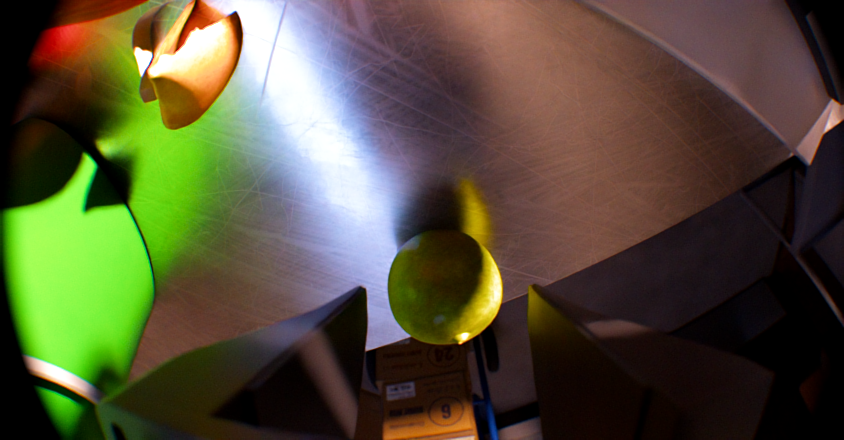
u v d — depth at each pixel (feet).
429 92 0.427
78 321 0.303
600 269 4.804
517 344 5.512
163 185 0.454
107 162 0.419
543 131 0.463
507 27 0.389
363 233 0.527
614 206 0.536
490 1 0.372
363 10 0.368
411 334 0.462
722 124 0.468
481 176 0.492
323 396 0.243
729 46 0.344
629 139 0.476
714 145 0.488
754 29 0.326
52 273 0.276
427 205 0.510
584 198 0.524
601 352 0.202
